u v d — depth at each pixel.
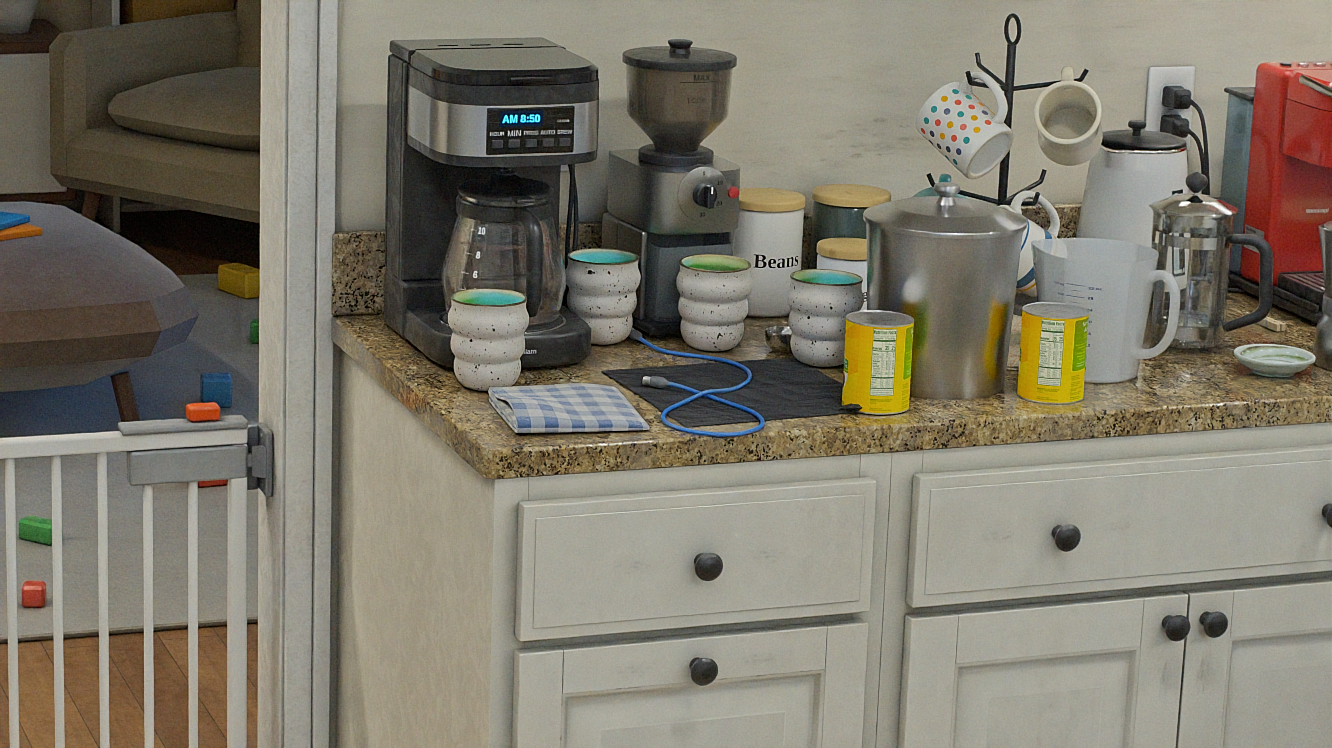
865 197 4.020
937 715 3.621
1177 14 4.266
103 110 8.262
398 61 3.754
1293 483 3.714
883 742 3.628
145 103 8.107
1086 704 3.690
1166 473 3.649
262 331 4.029
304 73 3.853
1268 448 3.712
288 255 3.904
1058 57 4.219
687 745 3.518
